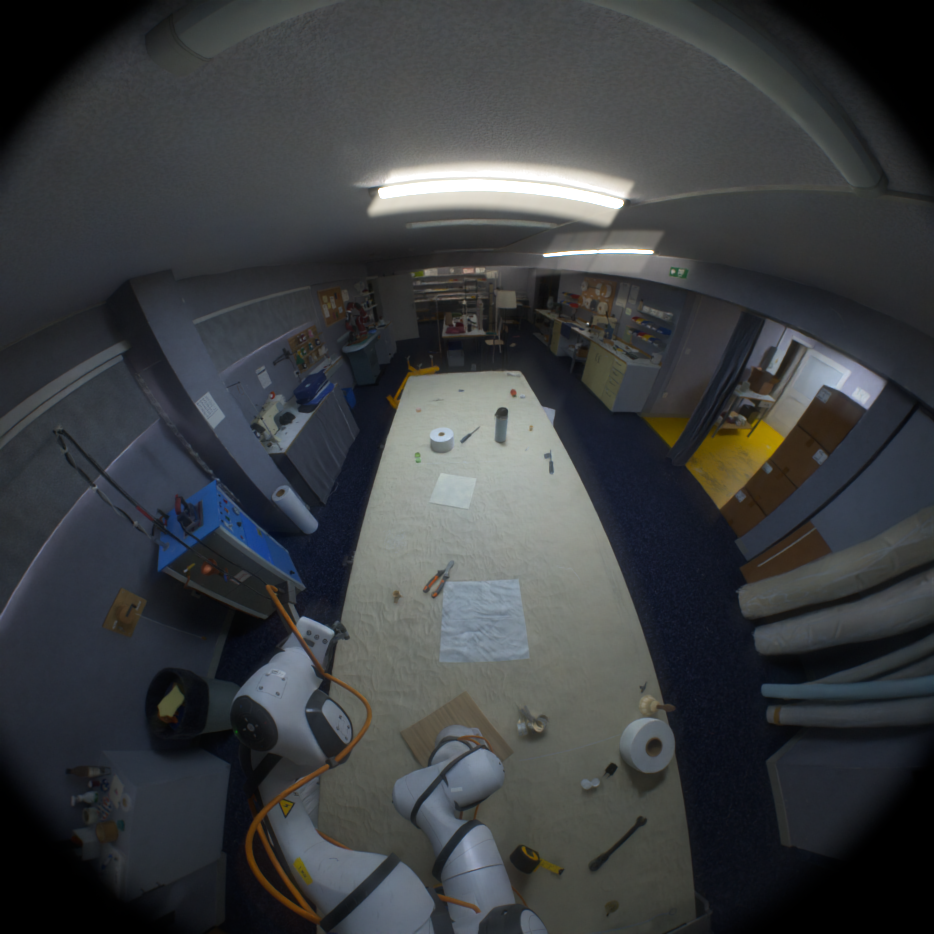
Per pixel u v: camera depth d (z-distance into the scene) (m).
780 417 2.864
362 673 0.691
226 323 1.429
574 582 0.925
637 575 1.613
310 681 0.240
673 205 0.565
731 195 0.301
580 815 0.287
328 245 1.708
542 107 0.229
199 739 0.629
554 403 3.602
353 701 0.611
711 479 2.266
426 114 0.268
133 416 0.776
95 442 0.547
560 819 0.289
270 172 0.350
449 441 1.543
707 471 2.370
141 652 0.584
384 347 4.982
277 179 0.402
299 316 2.479
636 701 0.538
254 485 1.556
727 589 1.335
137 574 0.730
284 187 0.468
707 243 0.861
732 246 0.712
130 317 0.571
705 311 2.050
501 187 0.704
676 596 1.419
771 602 0.923
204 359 1.049
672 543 1.764
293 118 0.184
